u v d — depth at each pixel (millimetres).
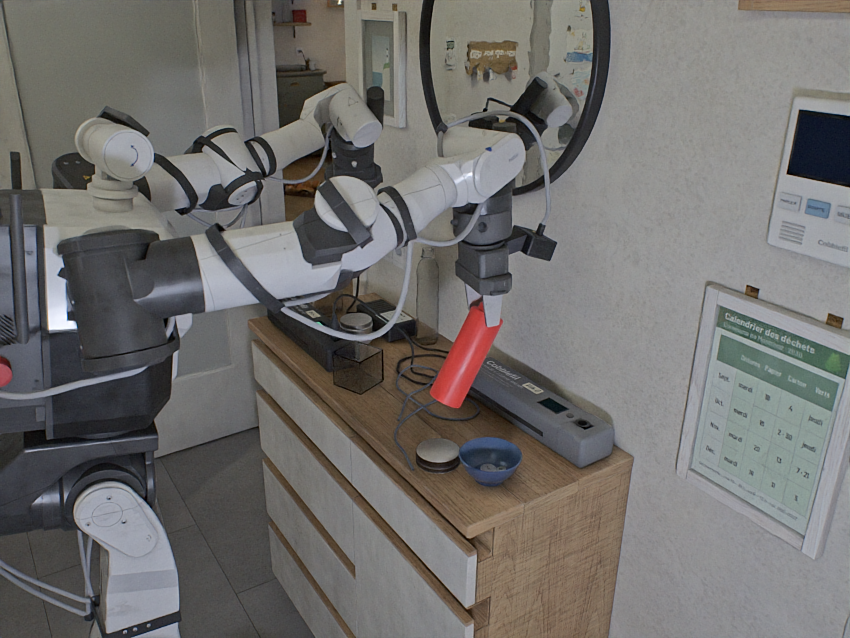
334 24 8398
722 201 1115
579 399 1484
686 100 1132
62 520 1083
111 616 1185
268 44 2691
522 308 1578
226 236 862
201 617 2193
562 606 1421
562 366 1507
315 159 8317
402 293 951
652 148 1204
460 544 1240
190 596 2269
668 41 1137
